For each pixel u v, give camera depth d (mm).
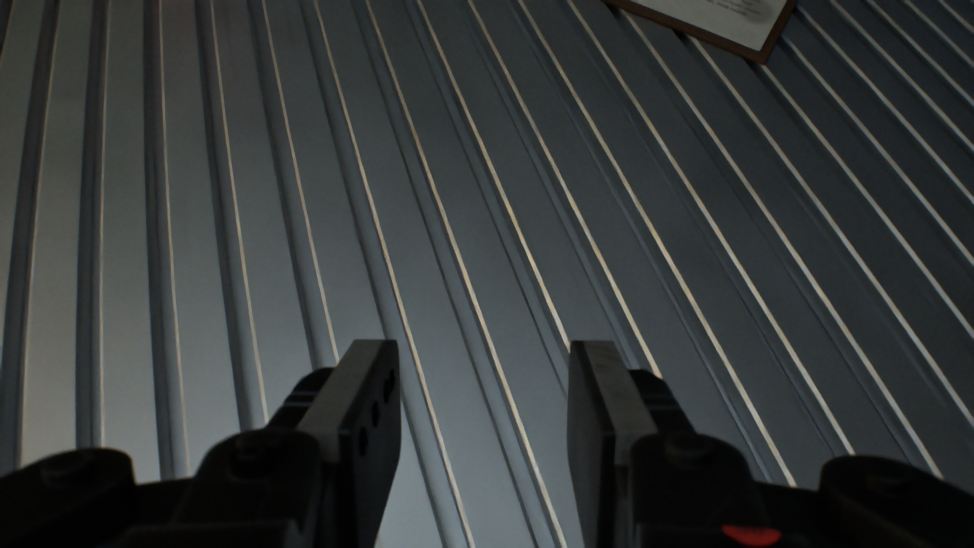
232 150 332
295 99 356
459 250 307
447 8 410
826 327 309
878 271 317
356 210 331
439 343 280
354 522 80
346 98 359
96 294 294
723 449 71
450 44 390
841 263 318
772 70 399
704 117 370
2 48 386
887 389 281
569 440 113
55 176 316
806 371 284
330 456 78
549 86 375
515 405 266
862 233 330
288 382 265
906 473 62
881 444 267
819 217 341
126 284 285
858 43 423
